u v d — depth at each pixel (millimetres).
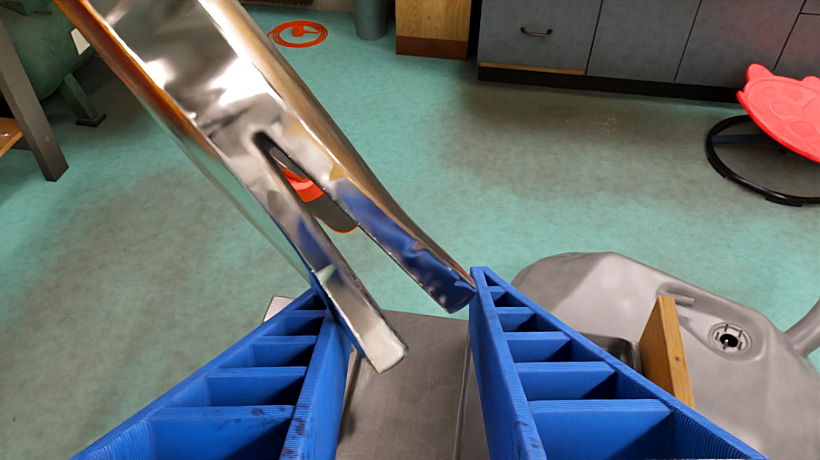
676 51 2603
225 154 86
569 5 2539
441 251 114
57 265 2035
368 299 108
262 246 2111
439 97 2792
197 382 92
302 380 94
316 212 280
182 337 1841
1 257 2057
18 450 1589
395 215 102
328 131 94
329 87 2836
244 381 94
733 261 2099
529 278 1618
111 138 2530
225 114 85
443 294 117
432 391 755
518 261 2082
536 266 1650
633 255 2111
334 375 108
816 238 2185
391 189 2335
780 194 2295
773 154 2527
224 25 83
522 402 85
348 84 2857
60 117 2628
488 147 2532
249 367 96
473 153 2502
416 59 3030
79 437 1615
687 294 1516
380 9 3055
